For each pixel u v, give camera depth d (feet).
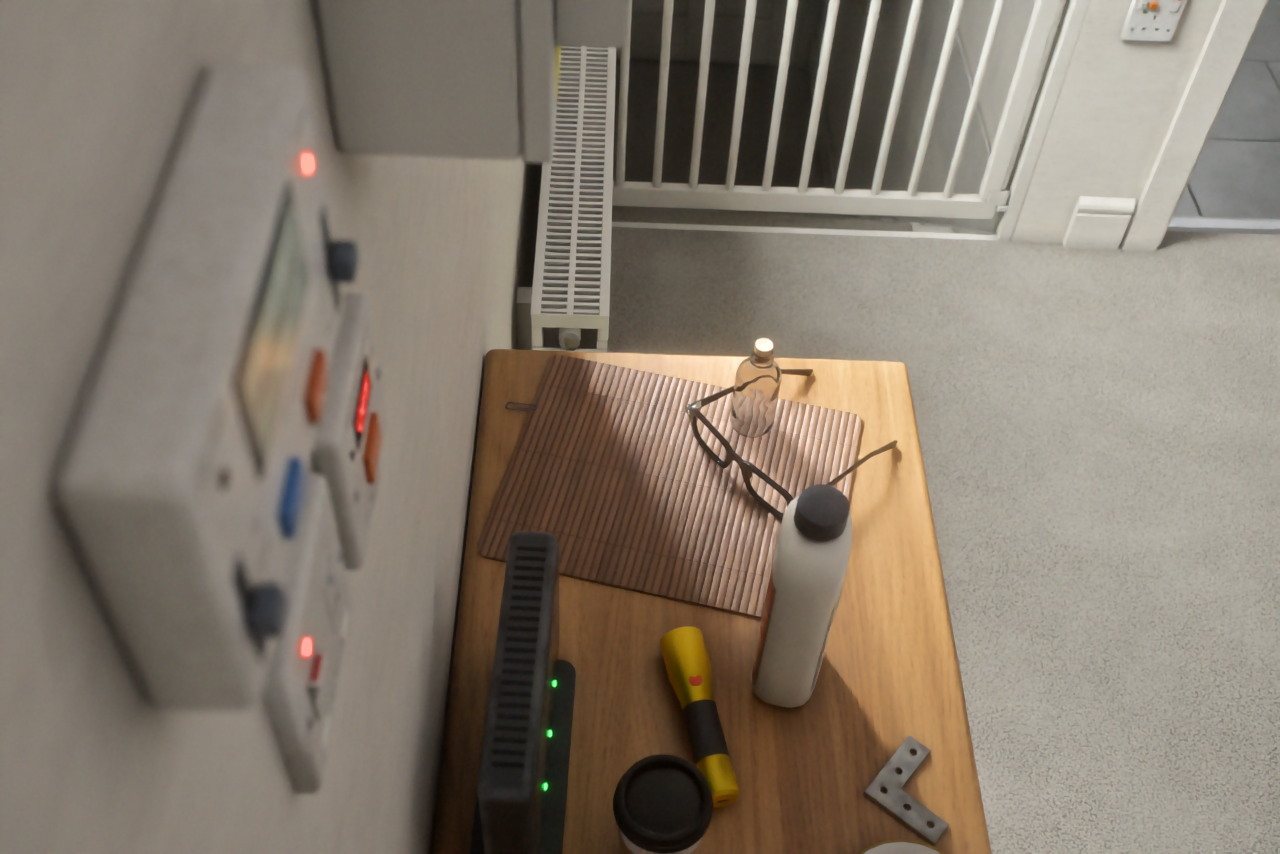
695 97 16.750
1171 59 7.533
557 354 4.105
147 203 1.060
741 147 16.130
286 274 1.126
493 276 4.399
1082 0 7.262
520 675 2.795
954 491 7.192
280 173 1.113
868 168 13.308
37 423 0.865
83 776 0.962
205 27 1.197
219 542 0.964
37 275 0.858
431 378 2.870
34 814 0.879
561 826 3.090
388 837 2.451
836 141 15.221
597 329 5.322
